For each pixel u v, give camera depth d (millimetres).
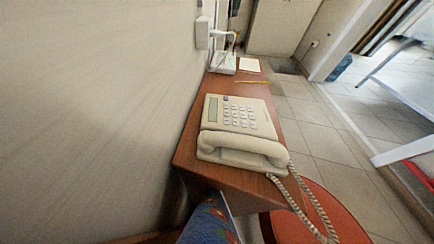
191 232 135
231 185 223
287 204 200
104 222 110
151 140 172
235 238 144
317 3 1803
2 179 52
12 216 57
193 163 252
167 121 217
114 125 106
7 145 52
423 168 740
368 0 1176
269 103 375
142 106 140
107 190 108
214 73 519
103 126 95
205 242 111
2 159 52
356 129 1201
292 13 1963
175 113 252
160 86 174
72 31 68
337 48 1463
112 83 98
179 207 436
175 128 266
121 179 124
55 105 66
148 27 130
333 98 1538
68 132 73
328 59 1563
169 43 182
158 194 226
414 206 748
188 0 231
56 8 61
